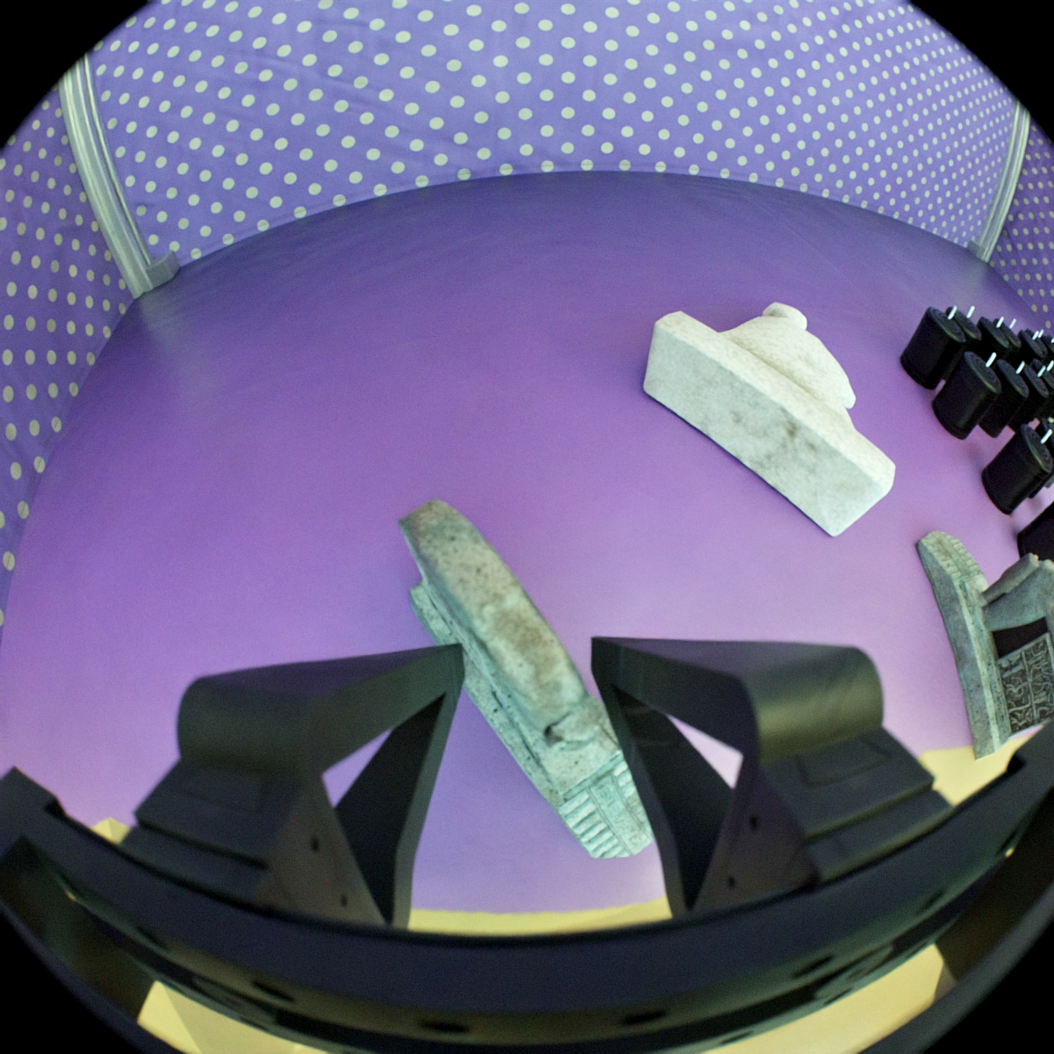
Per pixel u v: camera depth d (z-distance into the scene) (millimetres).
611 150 377
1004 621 120
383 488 194
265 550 181
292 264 311
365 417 215
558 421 210
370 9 188
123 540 185
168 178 262
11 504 179
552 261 285
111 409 242
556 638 93
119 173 221
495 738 145
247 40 169
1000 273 435
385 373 231
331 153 320
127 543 184
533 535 182
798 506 183
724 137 362
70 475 213
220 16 125
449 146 348
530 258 287
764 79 284
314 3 160
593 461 199
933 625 154
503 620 91
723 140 366
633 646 88
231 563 178
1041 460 141
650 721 91
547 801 129
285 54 203
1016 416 208
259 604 169
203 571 176
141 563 179
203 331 274
